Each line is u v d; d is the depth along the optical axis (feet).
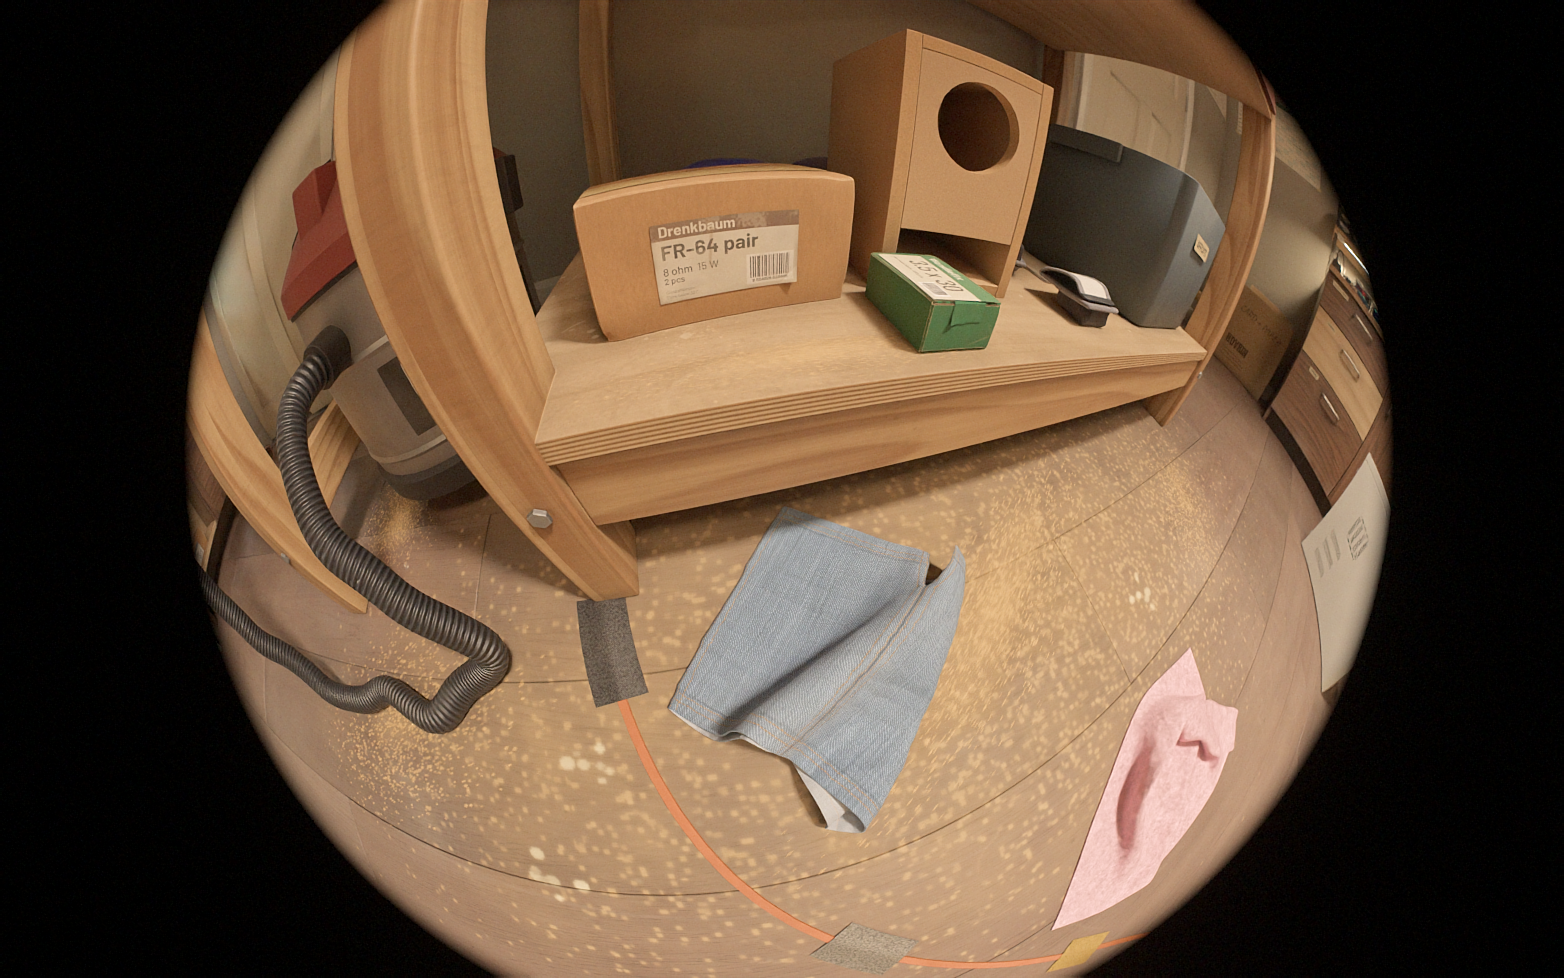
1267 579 0.717
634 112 1.335
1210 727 0.371
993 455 1.341
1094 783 0.482
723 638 0.862
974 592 0.961
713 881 0.416
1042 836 0.415
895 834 0.511
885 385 0.629
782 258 0.709
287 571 0.543
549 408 0.551
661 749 0.657
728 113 1.496
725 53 1.198
